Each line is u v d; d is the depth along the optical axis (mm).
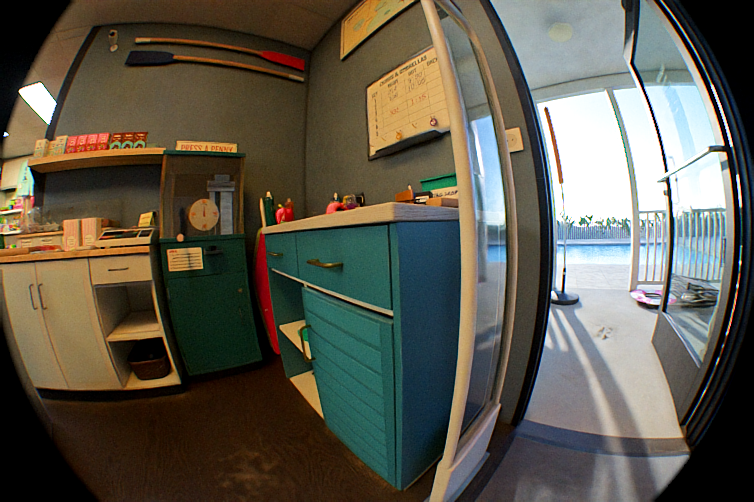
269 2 1063
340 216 443
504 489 327
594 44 992
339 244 473
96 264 494
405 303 362
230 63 1268
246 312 1131
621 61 976
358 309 450
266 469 464
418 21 850
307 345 798
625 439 238
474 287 306
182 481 260
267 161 1629
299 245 642
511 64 579
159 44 814
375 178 1187
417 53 875
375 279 392
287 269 742
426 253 402
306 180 1845
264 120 1586
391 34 1004
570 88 1772
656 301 939
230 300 1073
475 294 308
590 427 408
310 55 1827
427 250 404
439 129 849
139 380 600
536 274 618
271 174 1657
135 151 790
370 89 1156
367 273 408
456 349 495
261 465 477
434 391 435
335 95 1466
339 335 500
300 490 401
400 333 355
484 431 423
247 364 1126
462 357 313
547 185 607
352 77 1303
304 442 642
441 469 327
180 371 801
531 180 614
